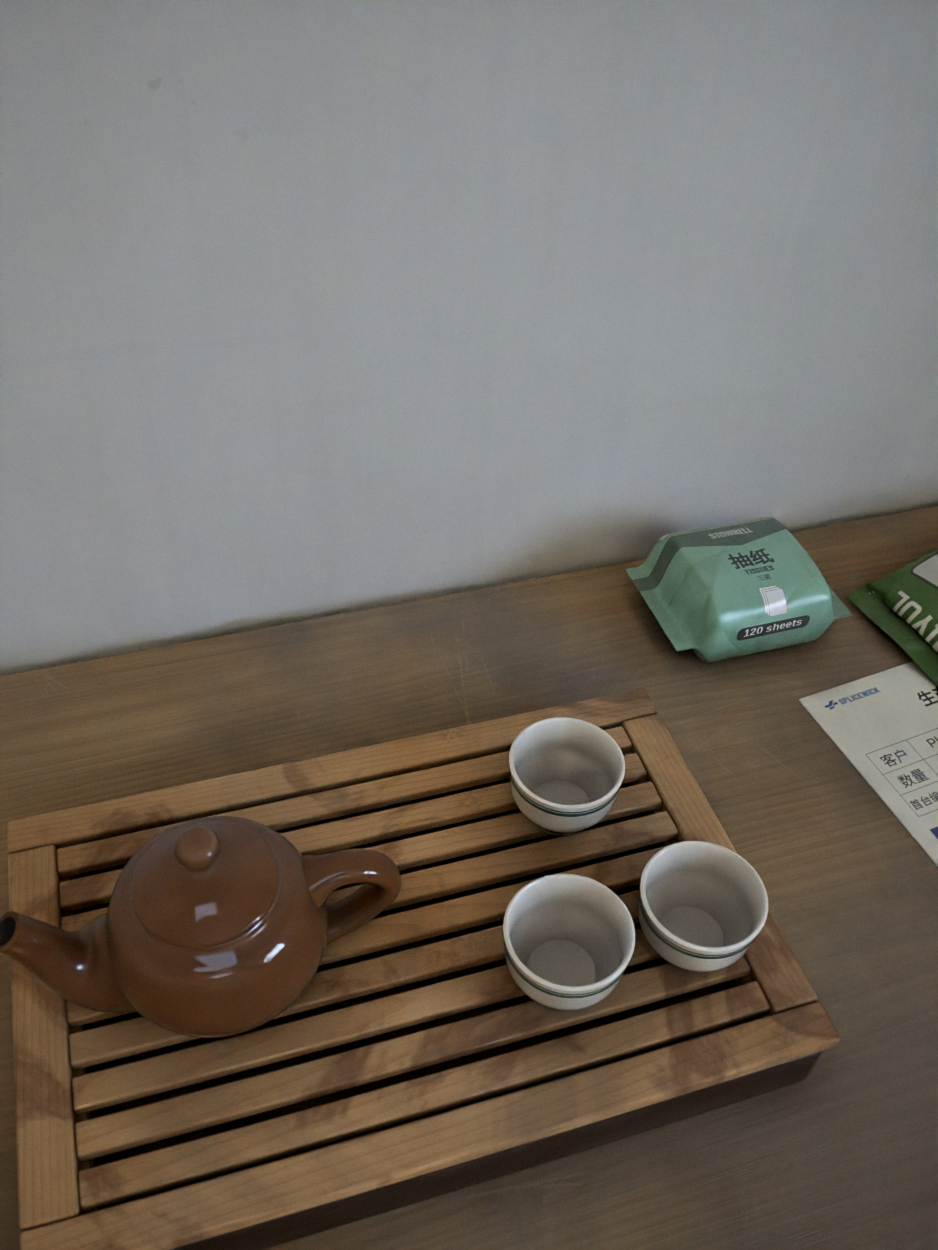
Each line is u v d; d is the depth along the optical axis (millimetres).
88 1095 500
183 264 610
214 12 529
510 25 575
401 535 793
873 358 812
